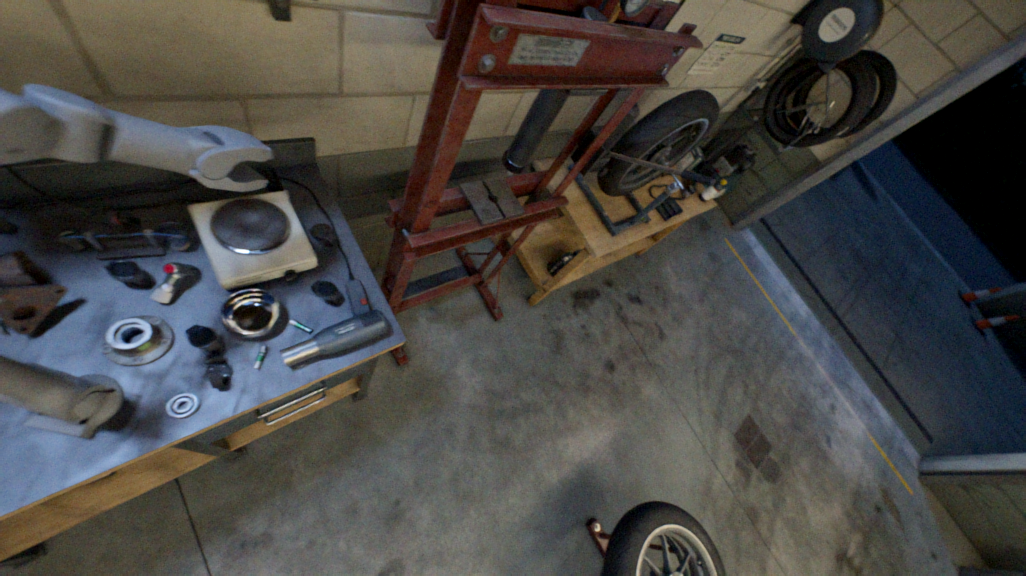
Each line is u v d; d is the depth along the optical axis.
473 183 1.311
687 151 1.828
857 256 5.112
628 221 1.978
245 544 1.345
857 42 1.814
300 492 1.474
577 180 1.917
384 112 1.113
